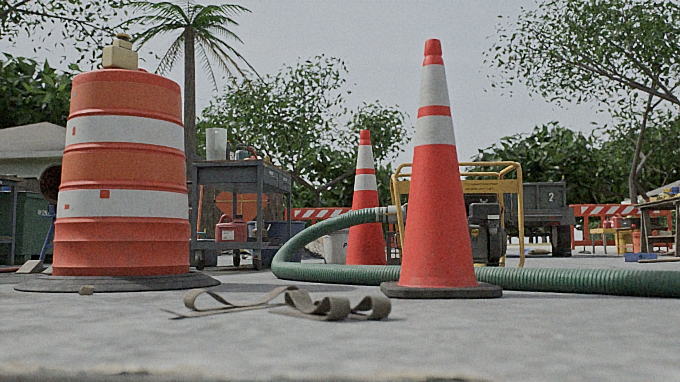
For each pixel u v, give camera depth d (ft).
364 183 12.535
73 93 8.595
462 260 6.669
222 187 15.609
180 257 8.647
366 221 11.510
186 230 8.894
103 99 8.314
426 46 7.181
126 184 8.149
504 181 10.710
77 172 8.224
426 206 6.765
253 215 42.136
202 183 14.602
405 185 10.798
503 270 7.540
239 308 5.402
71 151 8.372
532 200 27.399
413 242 6.787
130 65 8.805
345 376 2.552
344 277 8.779
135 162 8.253
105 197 8.071
